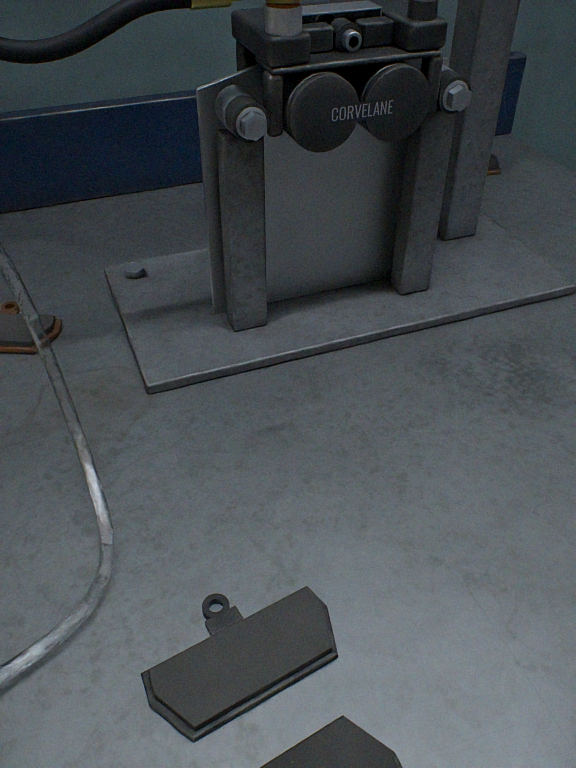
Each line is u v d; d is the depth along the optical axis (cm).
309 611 31.1
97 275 54.0
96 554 34.4
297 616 30.9
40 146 59.4
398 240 48.7
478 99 49.7
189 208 62.6
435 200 46.4
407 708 28.7
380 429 41.1
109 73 61.3
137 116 60.8
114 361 45.9
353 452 39.7
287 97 37.5
